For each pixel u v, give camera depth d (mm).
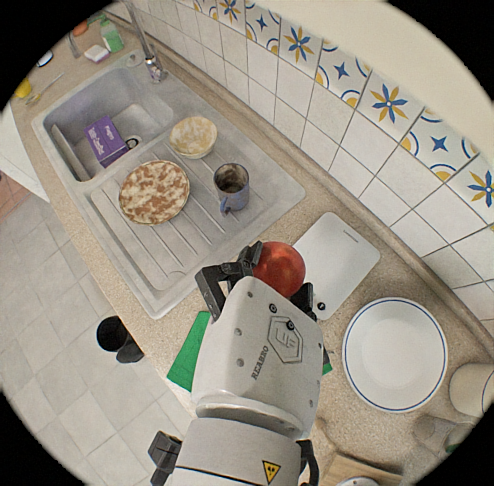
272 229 616
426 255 522
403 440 468
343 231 589
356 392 487
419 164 390
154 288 585
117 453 1224
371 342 525
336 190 615
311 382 184
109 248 611
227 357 154
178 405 1300
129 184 655
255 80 577
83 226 636
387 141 412
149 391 1324
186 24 611
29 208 1696
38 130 748
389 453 462
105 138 842
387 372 506
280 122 622
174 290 576
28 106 800
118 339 1406
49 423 1265
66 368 1365
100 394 1321
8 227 1658
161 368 531
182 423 1272
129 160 692
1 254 1597
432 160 365
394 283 567
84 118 881
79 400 1311
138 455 1222
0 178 1785
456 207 383
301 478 457
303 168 664
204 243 614
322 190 643
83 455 1214
